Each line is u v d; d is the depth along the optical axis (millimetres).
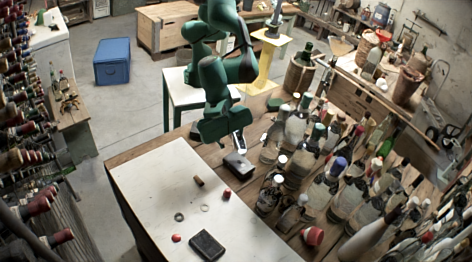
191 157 996
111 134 2121
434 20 3331
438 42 3443
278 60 3669
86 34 3521
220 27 916
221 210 848
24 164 358
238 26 880
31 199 422
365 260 763
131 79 2765
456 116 3606
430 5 3264
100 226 1493
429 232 494
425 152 2714
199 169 961
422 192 1045
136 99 2524
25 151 360
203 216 819
